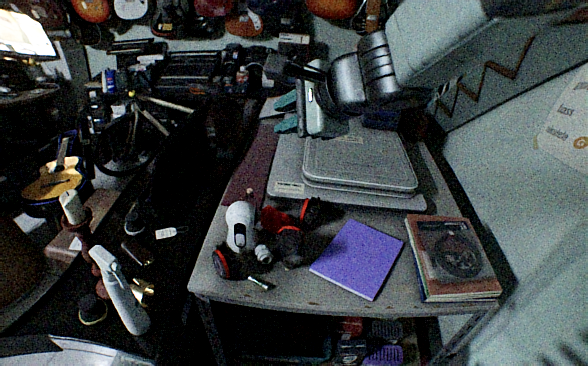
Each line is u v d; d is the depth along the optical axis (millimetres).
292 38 2255
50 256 1210
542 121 800
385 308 658
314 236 843
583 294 62
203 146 1222
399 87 263
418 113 1408
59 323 530
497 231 1009
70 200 460
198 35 2384
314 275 732
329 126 371
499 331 82
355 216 926
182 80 2324
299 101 401
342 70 322
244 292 672
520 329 75
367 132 1215
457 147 1450
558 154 732
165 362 592
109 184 2458
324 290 696
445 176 1577
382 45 267
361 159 1030
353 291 692
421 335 1490
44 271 1588
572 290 64
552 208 736
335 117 370
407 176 969
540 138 804
